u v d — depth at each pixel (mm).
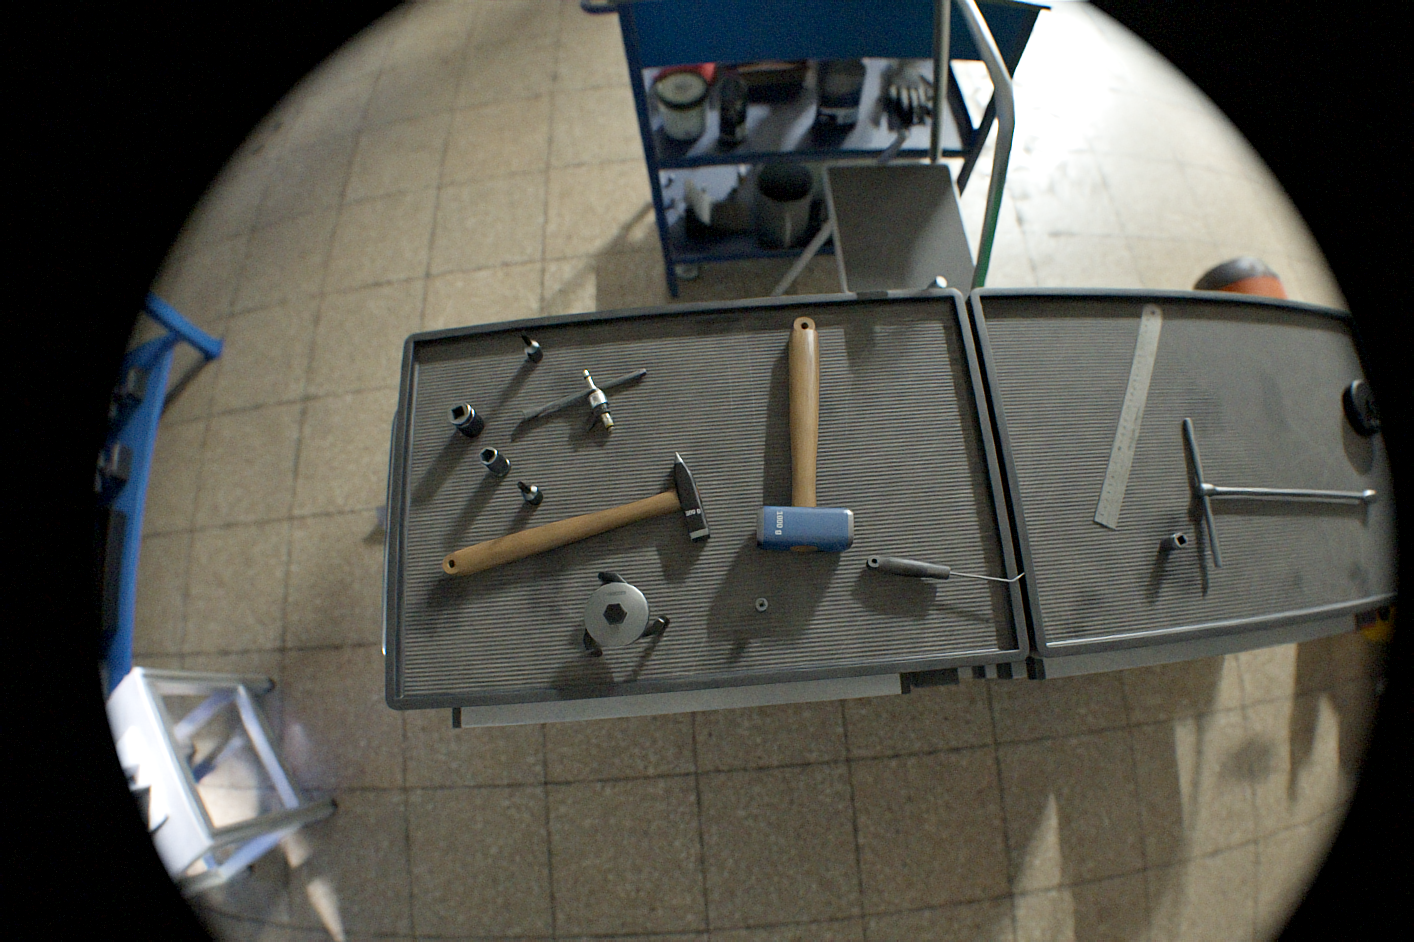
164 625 1537
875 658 600
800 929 1389
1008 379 663
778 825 1440
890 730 1486
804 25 925
